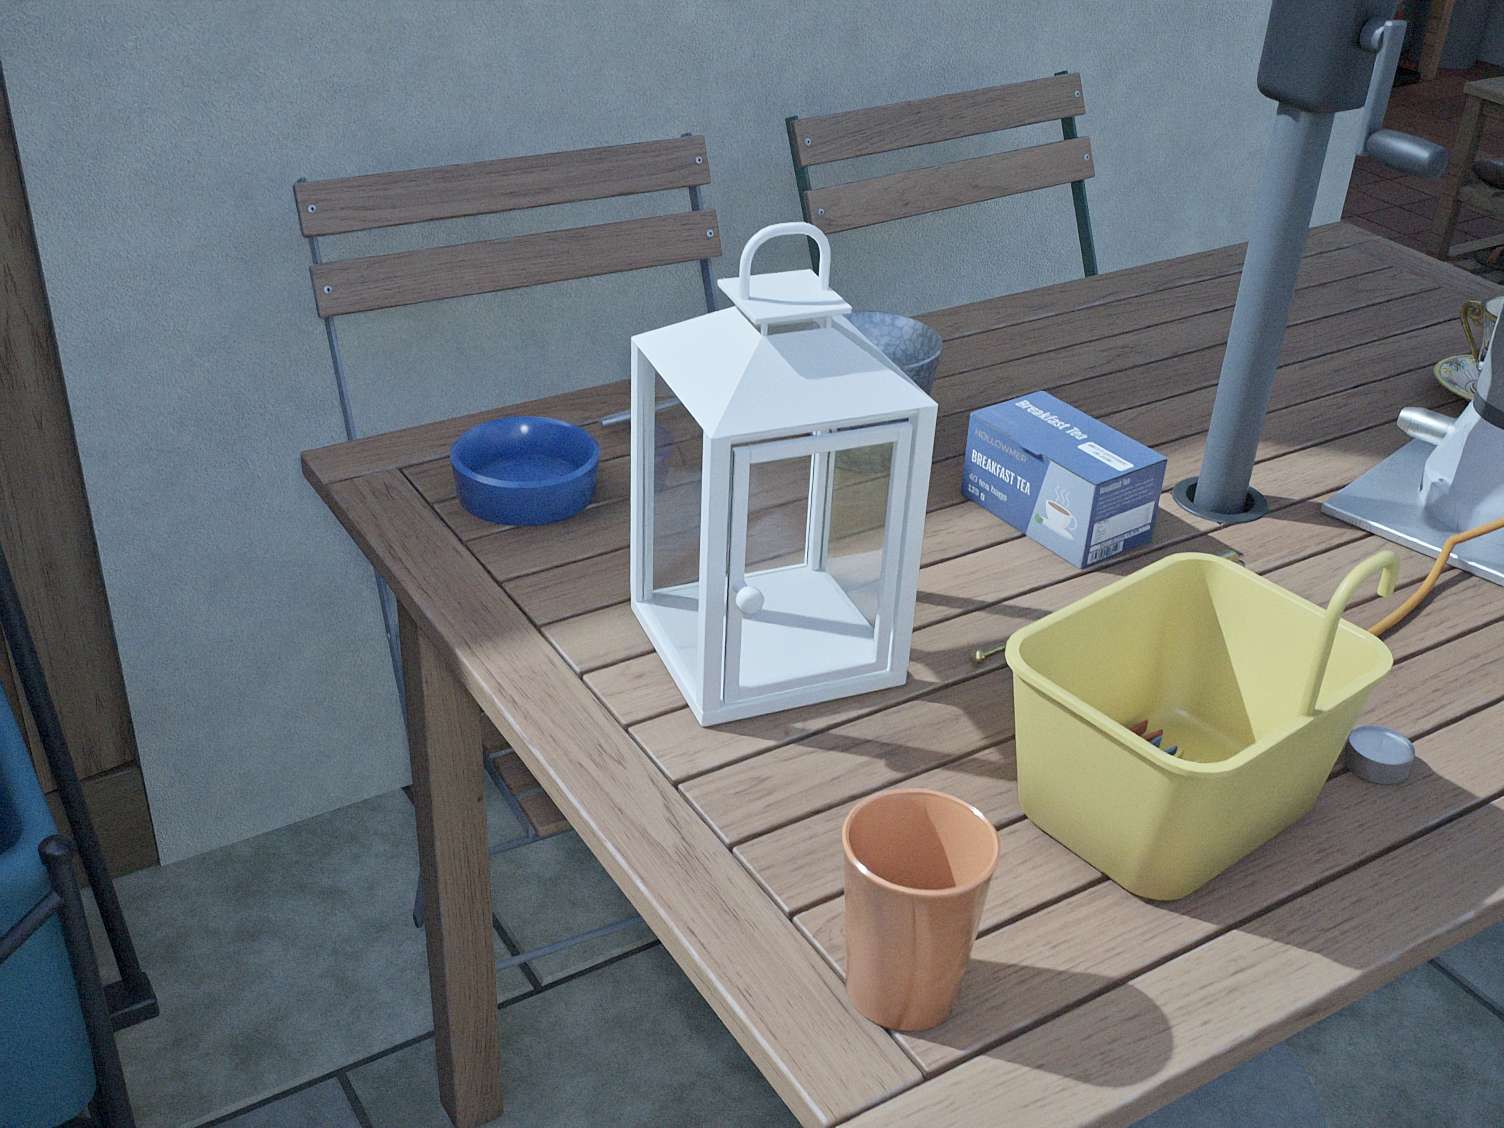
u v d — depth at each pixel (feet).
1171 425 4.520
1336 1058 5.733
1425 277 5.557
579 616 3.601
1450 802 3.173
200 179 5.145
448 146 5.536
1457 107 16.168
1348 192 13.799
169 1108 5.352
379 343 5.748
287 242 5.394
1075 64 6.855
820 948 2.776
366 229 5.050
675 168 5.472
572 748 3.202
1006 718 3.345
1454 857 3.034
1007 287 7.263
